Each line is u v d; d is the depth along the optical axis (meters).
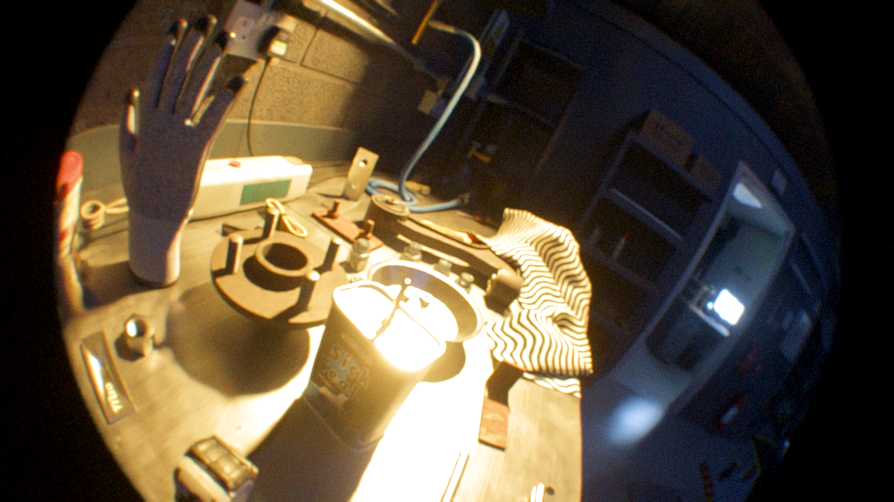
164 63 0.149
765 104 2.132
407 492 0.195
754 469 0.649
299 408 0.219
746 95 2.340
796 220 1.534
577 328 0.546
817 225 1.378
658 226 1.776
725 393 2.050
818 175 1.775
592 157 2.067
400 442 0.237
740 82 2.274
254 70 0.457
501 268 0.556
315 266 0.303
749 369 1.929
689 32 2.295
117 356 0.135
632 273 1.930
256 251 0.251
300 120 0.660
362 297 0.216
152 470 0.088
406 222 0.586
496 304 0.549
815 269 1.463
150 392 0.141
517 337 0.440
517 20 1.521
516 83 2.092
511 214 0.845
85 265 0.139
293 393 0.228
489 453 0.263
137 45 0.192
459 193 1.210
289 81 0.556
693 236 1.951
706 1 1.610
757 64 1.723
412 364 0.182
